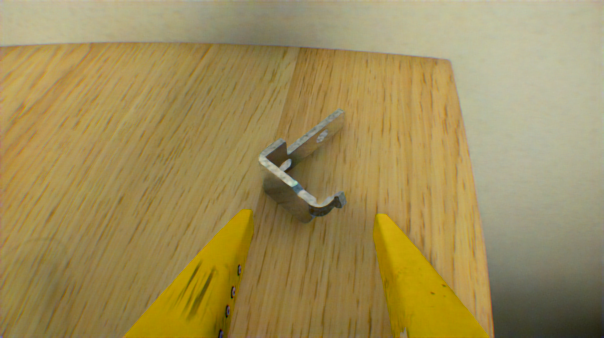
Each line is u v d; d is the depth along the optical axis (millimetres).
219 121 224
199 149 210
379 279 159
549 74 259
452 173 195
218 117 227
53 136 221
